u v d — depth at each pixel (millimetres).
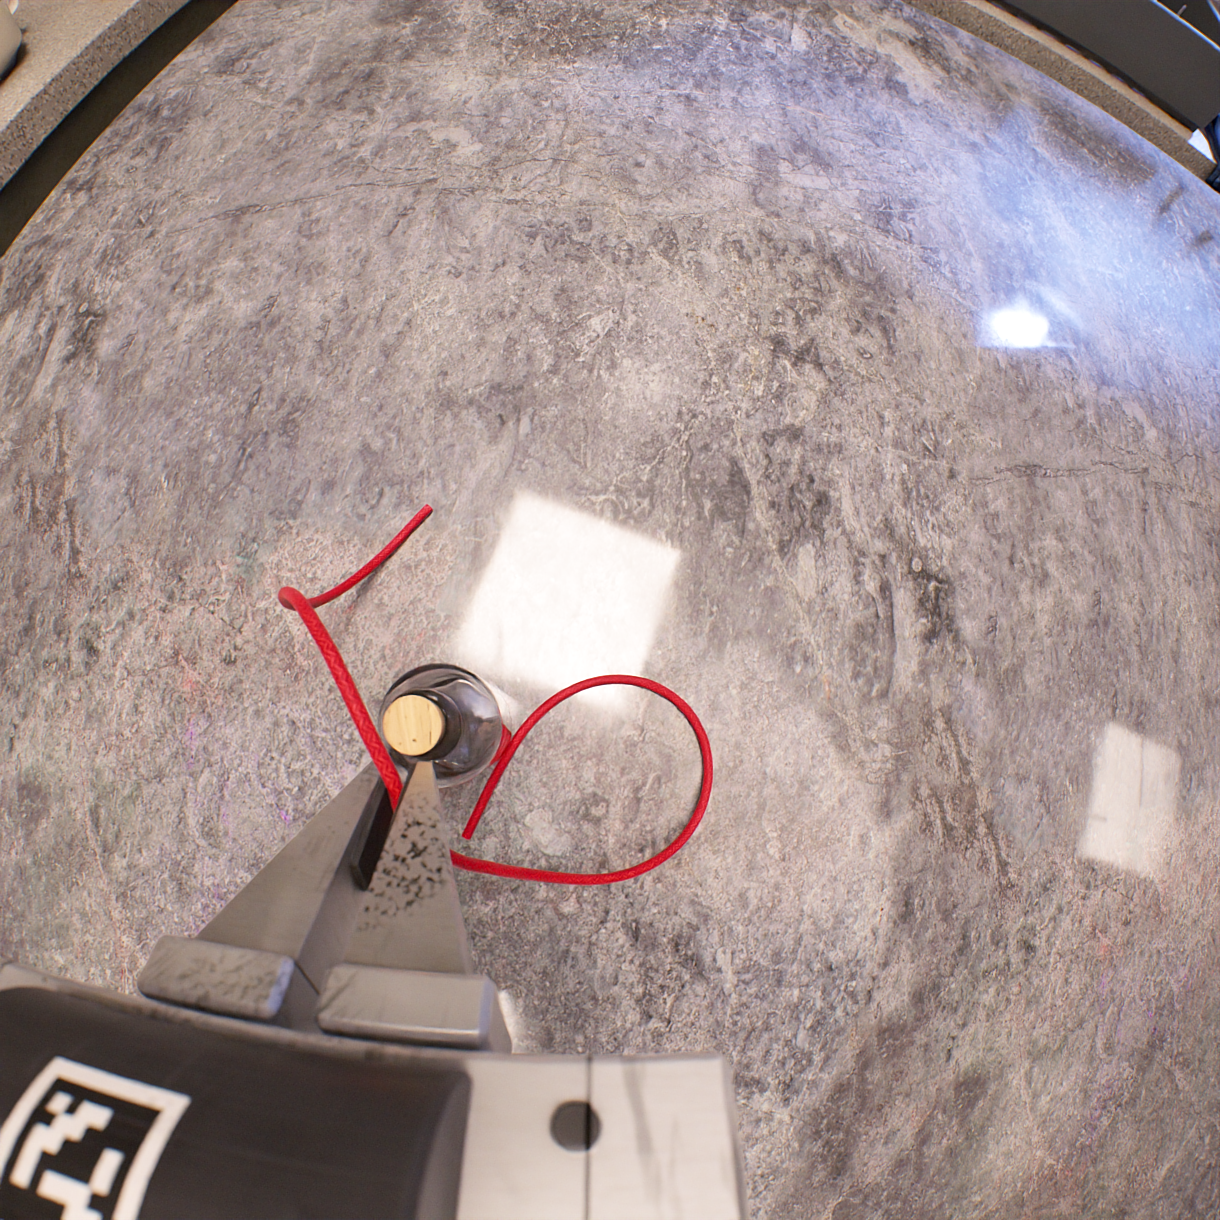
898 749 262
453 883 119
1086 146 393
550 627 255
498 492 264
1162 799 274
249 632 240
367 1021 77
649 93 330
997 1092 233
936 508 288
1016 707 273
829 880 247
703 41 351
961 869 254
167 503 246
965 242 334
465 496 262
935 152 352
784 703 260
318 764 234
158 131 289
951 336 313
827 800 254
